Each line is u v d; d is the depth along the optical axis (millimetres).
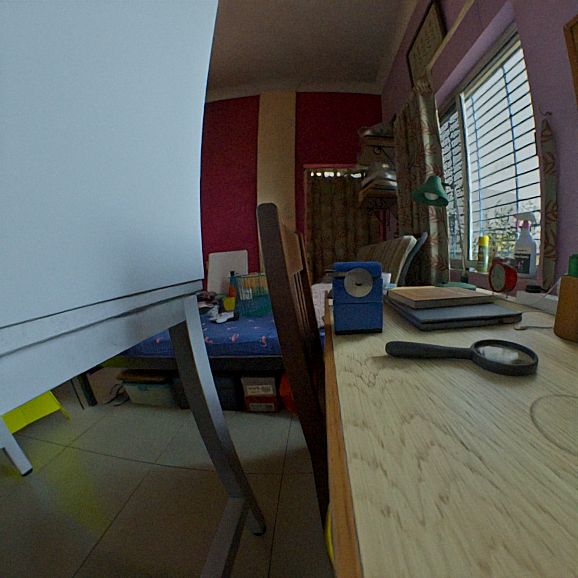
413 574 60
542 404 156
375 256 1477
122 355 922
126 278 199
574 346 258
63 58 77
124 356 908
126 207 189
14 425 513
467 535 73
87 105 111
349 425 159
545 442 117
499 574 53
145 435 833
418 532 79
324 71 1763
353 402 188
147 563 339
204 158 2029
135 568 316
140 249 220
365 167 2226
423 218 1258
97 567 281
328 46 1423
